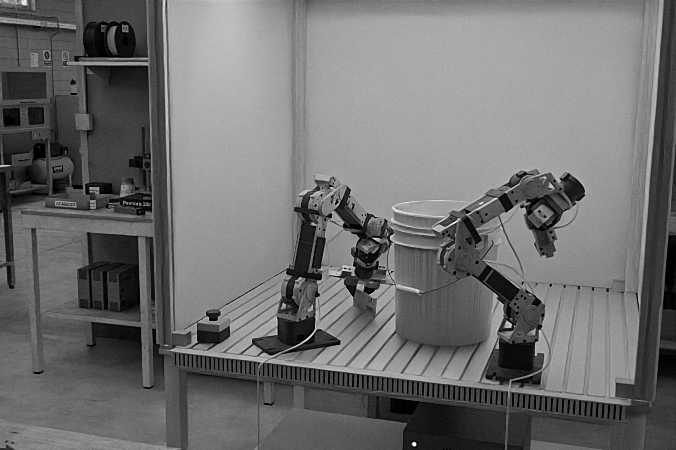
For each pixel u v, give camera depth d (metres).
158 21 2.088
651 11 2.686
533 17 2.827
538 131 2.883
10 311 5.417
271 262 2.990
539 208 1.994
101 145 4.688
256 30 2.736
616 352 2.216
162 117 2.129
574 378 2.019
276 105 2.943
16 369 4.353
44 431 1.573
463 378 2.013
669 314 4.288
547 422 3.750
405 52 2.976
